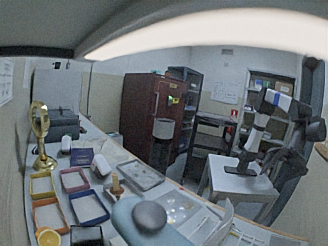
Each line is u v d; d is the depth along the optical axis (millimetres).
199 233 337
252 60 2251
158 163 1656
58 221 250
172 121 1673
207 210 447
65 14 77
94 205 373
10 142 273
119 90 2098
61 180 435
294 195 619
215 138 2274
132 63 2129
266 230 312
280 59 1868
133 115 1942
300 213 401
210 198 535
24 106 565
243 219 388
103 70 1804
